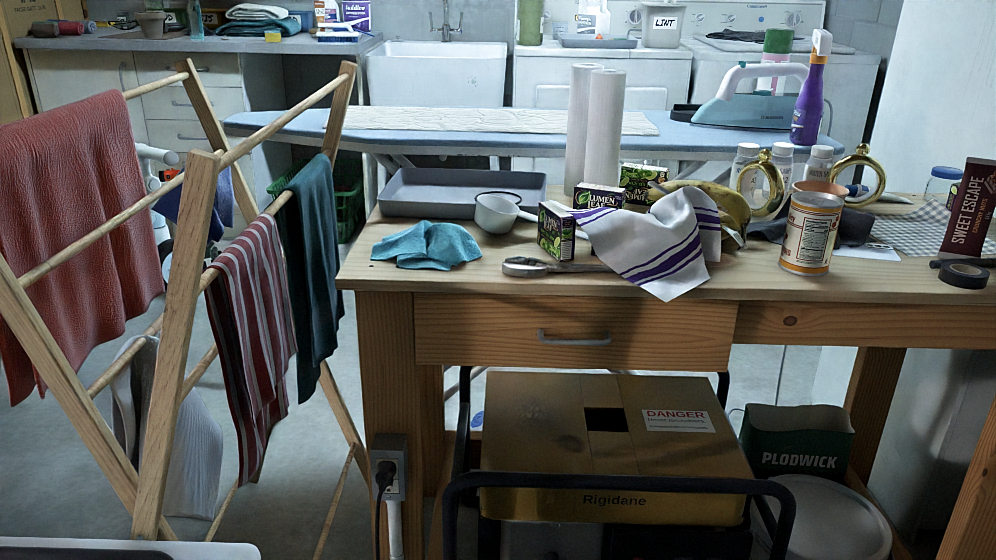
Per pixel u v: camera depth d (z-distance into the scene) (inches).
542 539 53.88
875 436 65.92
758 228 49.07
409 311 42.60
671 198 44.04
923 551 64.60
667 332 41.96
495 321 41.88
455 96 116.20
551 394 57.86
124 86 118.15
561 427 53.79
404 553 50.57
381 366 44.22
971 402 58.76
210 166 28.68
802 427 64.06
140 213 46.71
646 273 41.59
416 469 47.47
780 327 42.56
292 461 74.57
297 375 53.02
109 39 114.21
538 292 40.61
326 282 52.96
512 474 47.09
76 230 39.35
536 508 50.14
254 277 39.58
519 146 58.62
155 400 33.40
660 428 53.86
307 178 49.59
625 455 50.87
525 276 40.90
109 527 65.56
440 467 63.20
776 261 43.97
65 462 73.80
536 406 56.27
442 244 42.63
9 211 33.87
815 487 58.14
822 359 83.51
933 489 62.53
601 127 49.65
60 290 38.33
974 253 43.93
